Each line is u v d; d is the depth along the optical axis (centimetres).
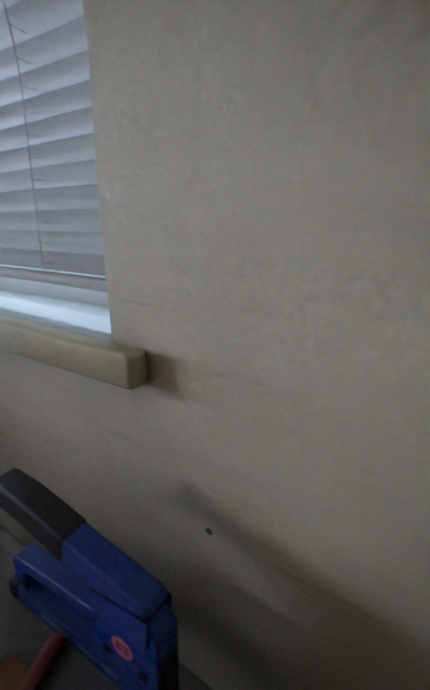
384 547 25.3
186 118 24.8
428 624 25.0
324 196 21.4
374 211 20.2
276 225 23.4
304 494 27.7
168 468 35.5
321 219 21.9
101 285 38.7
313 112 20.5
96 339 35.4
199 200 25.9
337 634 29.6
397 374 21.9
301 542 29.1
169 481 36.0
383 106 18.7
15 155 42.4
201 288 27.8
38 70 36.6
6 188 45.7
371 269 21.1
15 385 47.7
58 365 36.8
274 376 26.4
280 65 20.8
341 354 23.4
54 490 49.5
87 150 36.6
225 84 22.8
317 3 19.2
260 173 23.1
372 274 21.2
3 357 47.4
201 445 32.3
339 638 29.6
